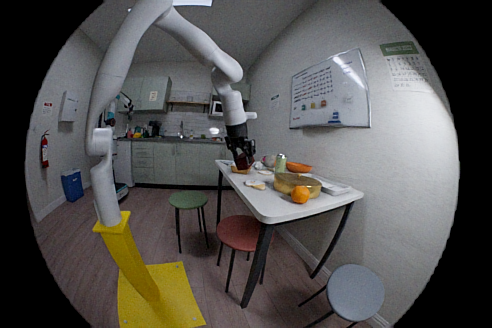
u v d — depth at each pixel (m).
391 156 0.363
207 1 0.578
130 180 1.746
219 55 0.256
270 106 1.587
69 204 0.648
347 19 0.271
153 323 0.220
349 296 0.195
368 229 0.452
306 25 0.698
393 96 0.280
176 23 0.153
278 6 0.648
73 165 0.890
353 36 0.336
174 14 0.131
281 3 0.584
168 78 1.815
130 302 0.273
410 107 0.194
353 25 0.268
